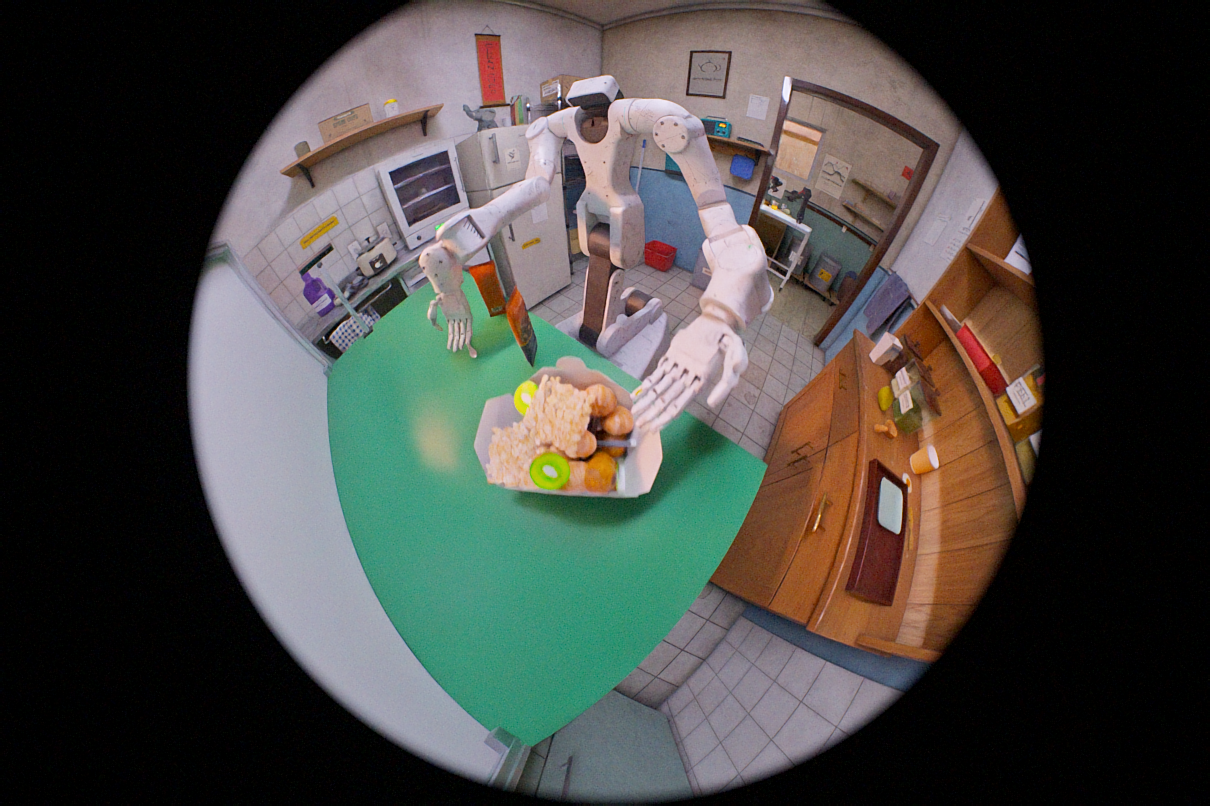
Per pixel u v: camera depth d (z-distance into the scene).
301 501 0.154
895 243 0.692
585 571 0.308
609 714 0.241
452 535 0.315
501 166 0.868
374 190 0.629
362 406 0.454
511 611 0.246
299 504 0.145
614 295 0.869
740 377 1.482
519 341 0.480
